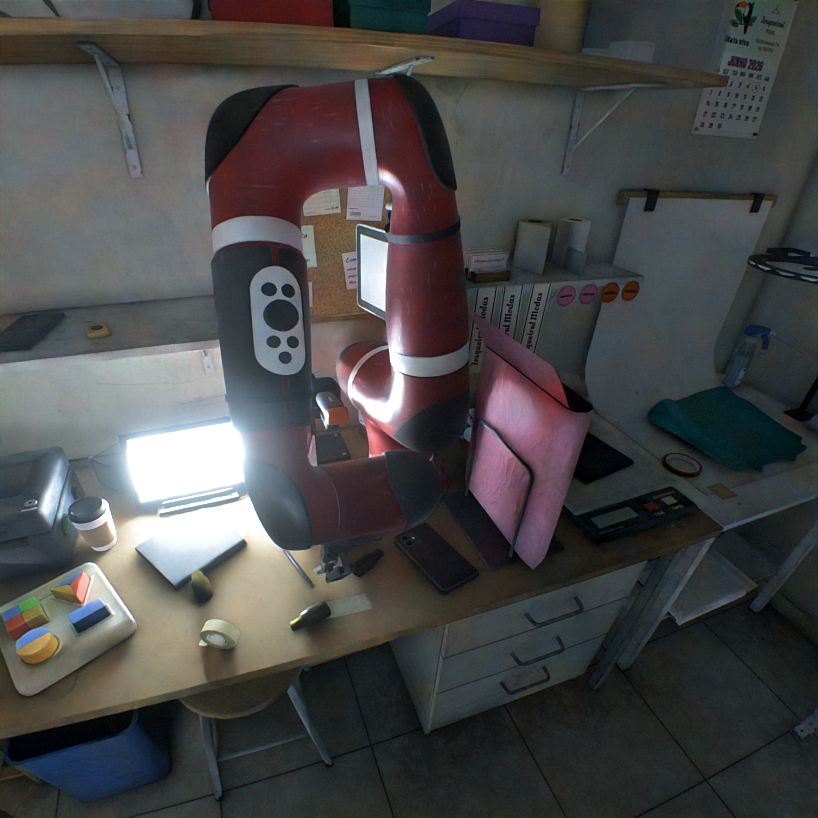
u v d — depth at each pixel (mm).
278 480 423
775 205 1325
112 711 620
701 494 1076
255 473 428
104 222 827
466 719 1297
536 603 981
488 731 1268
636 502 966
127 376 996
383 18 630
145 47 582
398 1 620
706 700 1335
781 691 1349
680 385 1501
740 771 1160
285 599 780
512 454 792
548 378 648
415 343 577
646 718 1295
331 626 739
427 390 619
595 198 1124
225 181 432
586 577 846
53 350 710
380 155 443
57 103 710
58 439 1020
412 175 454
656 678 1400
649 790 1132
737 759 1187
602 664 1302
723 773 1159
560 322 1304
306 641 714
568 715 1306
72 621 679
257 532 910
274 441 425
